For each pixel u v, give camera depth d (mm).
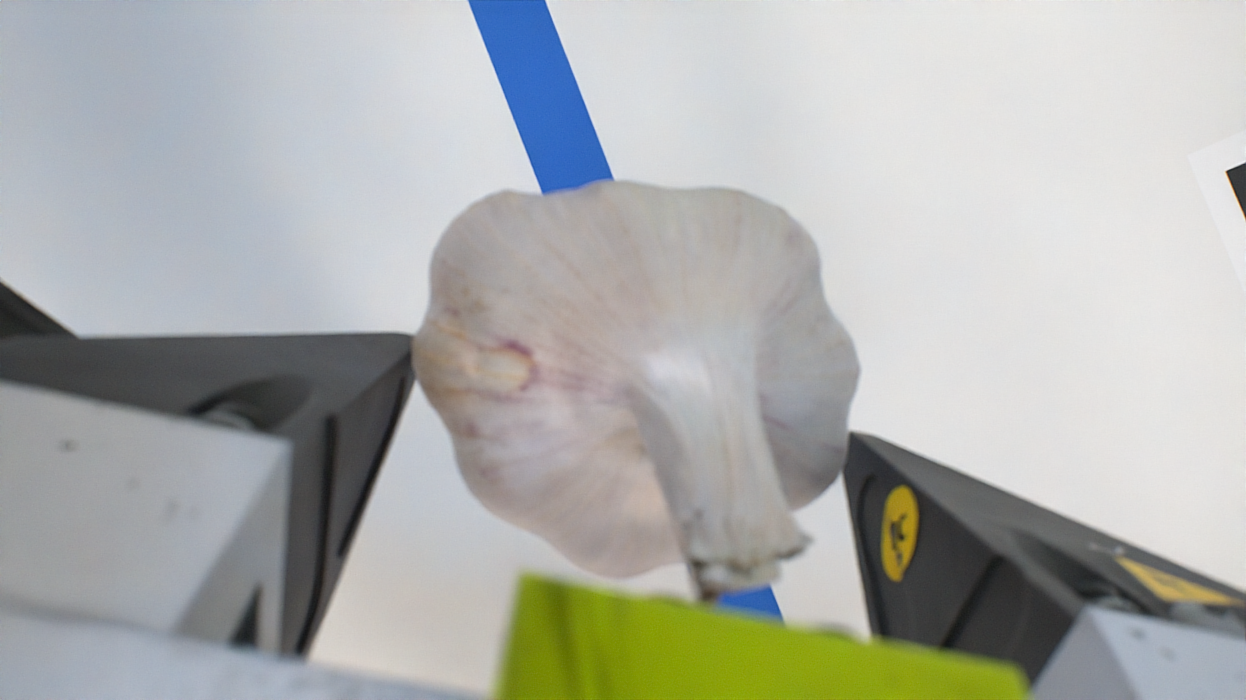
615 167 246
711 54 248
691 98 247
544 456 107
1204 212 253
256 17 243
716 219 112
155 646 51
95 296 241
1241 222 253
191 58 242
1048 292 251
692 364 99
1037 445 251
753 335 104
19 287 240
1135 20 252
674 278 106
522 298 108
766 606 247
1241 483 253
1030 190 251
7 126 240
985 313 250
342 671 53
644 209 112
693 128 247
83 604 54
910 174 250
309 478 83
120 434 67
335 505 94
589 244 109
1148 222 252
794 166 248
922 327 250
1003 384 250
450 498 244
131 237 241
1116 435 252
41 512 59
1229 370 253
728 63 248
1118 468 252
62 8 241
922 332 250
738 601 247
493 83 245
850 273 249
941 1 250
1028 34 251
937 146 250
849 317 249
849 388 118
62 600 54
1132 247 252
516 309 108
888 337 249
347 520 108
